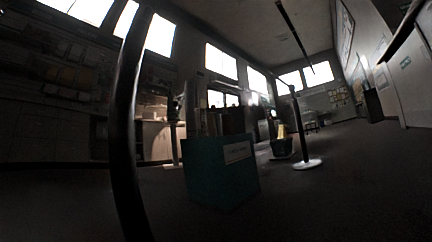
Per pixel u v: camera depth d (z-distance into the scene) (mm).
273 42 7058
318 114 7900
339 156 1396
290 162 1700
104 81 1687
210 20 4925
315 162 1346
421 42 756
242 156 908
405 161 617
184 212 586
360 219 343
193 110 1009
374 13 1973
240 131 1785
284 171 1365
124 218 114
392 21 1673
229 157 798
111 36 1924
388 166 688
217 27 5362
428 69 740
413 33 832
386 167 689
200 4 4135
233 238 387
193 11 4328
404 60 1117
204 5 4217
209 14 4641
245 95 6289
